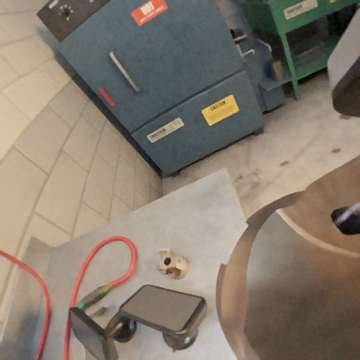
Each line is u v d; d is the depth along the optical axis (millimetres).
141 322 264
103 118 1568
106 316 414
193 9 1068
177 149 1785
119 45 1170
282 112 1812
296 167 1402
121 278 441
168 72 1328
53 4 956
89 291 486
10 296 485
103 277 493
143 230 527
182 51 1241
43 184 816
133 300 312
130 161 1674
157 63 1279
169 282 398
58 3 959
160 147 1753
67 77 1319
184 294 305
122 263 492
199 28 1149
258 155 1661
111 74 1290
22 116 837
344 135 1320
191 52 1250
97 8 1022
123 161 1568
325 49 1705
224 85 1437
